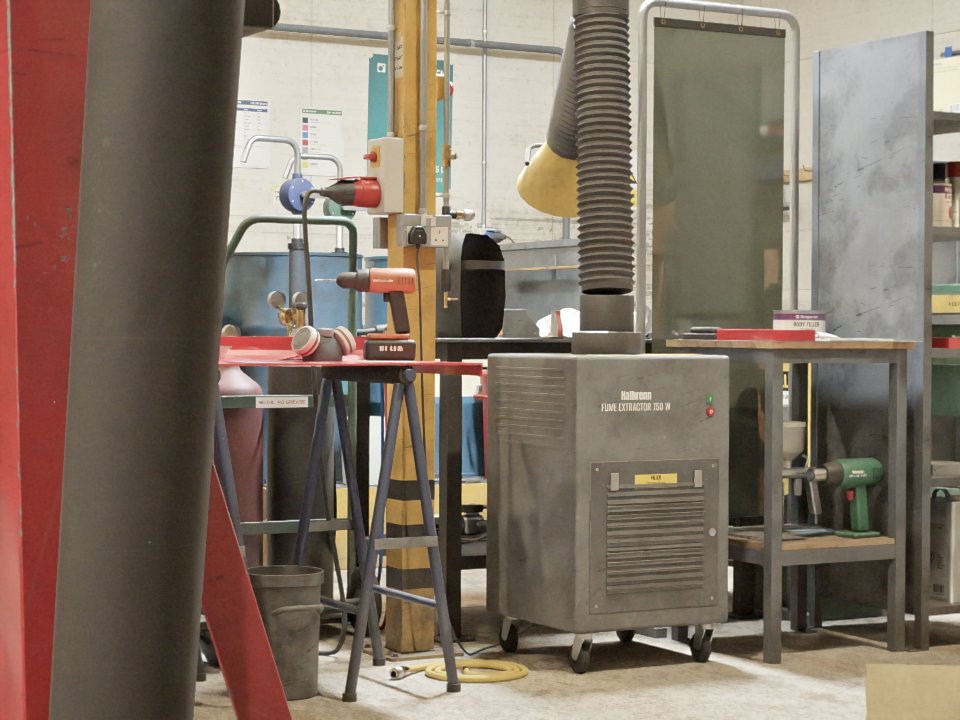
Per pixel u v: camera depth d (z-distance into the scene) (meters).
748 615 6.105
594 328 5.280
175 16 0.997
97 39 1.014
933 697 3.965
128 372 1.028
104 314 1.027
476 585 6.847
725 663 5.268
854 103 5.740
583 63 5.377
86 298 1.033
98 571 1.048
